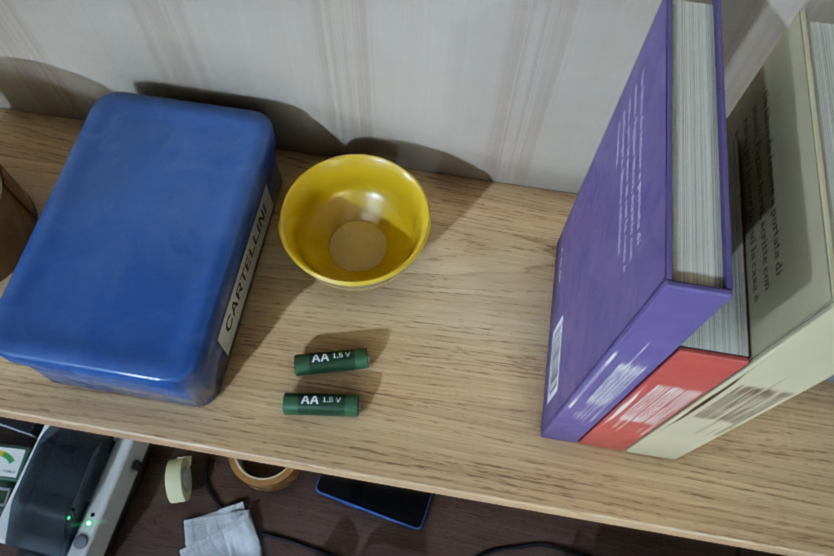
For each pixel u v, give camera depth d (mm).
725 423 361
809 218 258
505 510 916
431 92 458
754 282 296
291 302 489
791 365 280
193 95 504
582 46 401
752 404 328
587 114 452
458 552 892
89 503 838
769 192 295
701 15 299
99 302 411
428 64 435
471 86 447
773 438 452
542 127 471
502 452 445
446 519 909
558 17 385
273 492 921
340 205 508
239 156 459
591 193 405
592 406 373
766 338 277
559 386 410
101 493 842
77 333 402
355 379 465
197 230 434
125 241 429
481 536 901
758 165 311
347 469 439
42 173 533
